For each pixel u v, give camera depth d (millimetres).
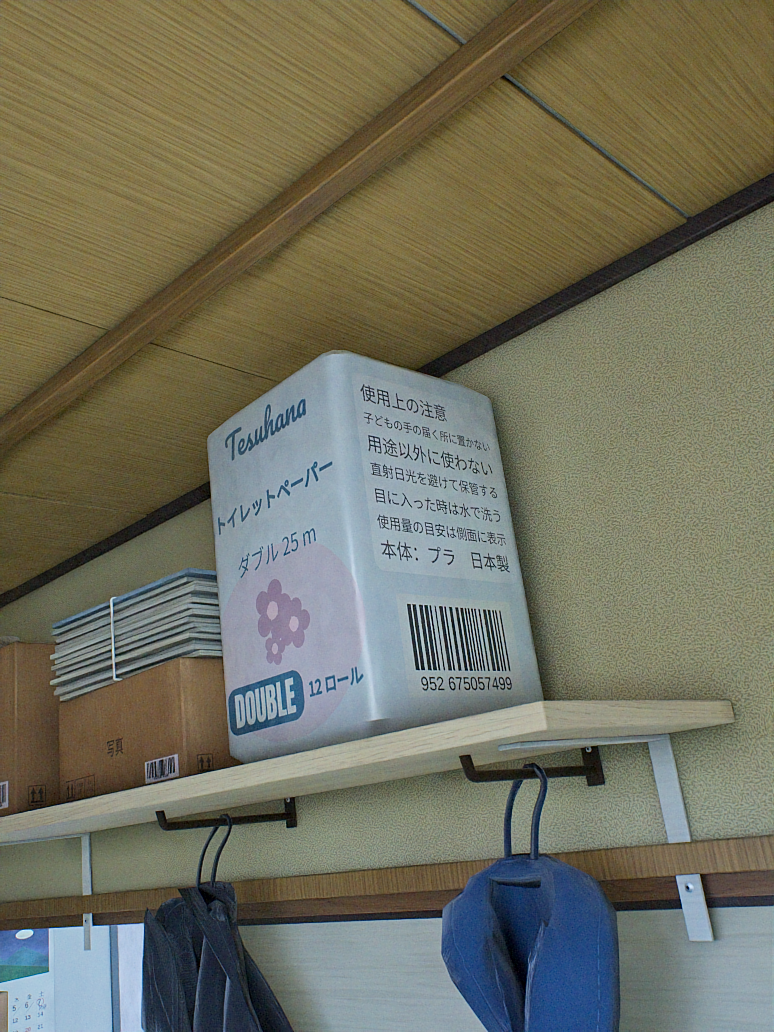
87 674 1054
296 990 1097
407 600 775
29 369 950
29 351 917
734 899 766
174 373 996
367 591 752
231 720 857
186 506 1338
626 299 892
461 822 942
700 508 812
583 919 684
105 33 573
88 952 2941
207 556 1304
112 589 1467
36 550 1490
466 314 952
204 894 973
